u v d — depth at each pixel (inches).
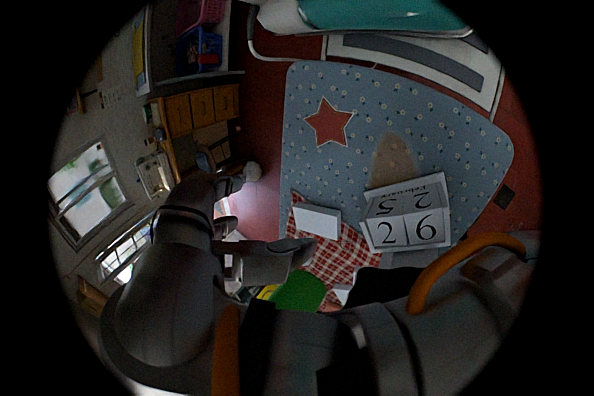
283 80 40.83
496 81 2.58
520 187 15.97
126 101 29.62
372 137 8.53
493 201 23.37
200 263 2.43
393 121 7.35
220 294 2.18
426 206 6.30
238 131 62.20
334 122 9.25
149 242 46.70
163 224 3.03
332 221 12.44
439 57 4.05
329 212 12.58
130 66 23.73
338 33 5.91
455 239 8.01
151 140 42.86
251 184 75.94
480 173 5.42
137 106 34.19
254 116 53.88
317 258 17.76
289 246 4.91
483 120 4.12
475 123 4.52
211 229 3.74
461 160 5.95
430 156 7.05
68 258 20.76
